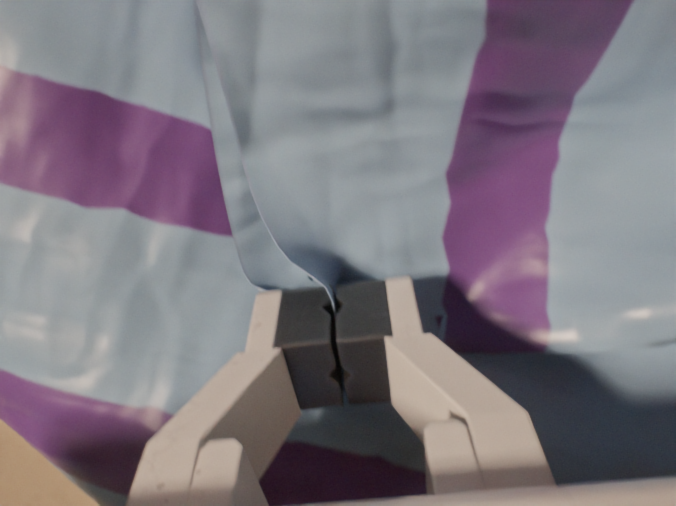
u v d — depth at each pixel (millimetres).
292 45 68
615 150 91
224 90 71
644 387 88
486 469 56
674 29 74
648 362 90
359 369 82
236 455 61
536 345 93
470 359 102
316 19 65
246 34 65
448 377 67
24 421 101
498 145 91
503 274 98
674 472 83
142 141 92
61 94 87
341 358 80
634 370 90
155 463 62
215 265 99
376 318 80
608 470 87
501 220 98
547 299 93
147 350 98
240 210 89
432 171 92
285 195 86
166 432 66
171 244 96
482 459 57
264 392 76
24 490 146
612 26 71
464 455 57
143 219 94
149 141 93
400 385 79
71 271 92
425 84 76
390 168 90
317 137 81
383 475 98
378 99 78
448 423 61
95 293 94
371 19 66
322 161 85
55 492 146
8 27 83
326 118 79
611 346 85
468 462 57
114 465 100
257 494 67
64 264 92
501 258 99
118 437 99
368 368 82
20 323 95
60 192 89
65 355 96
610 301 86
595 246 92
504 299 98
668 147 89
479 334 99
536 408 95
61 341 95
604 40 73
